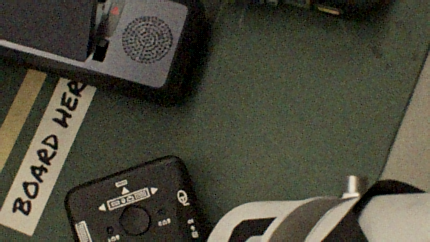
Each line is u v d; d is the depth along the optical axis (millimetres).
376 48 462
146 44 447
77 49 443
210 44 469
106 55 444
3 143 464
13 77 472
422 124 455
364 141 452
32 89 469
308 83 461
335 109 457
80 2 430
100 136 461
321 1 448
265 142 455
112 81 446
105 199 427
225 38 469
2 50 453
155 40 447
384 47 462
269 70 463
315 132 455
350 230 280
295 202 347
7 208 456
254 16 471
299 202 332
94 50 445
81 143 461
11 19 444
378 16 466
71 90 468
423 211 270
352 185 329
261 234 322
